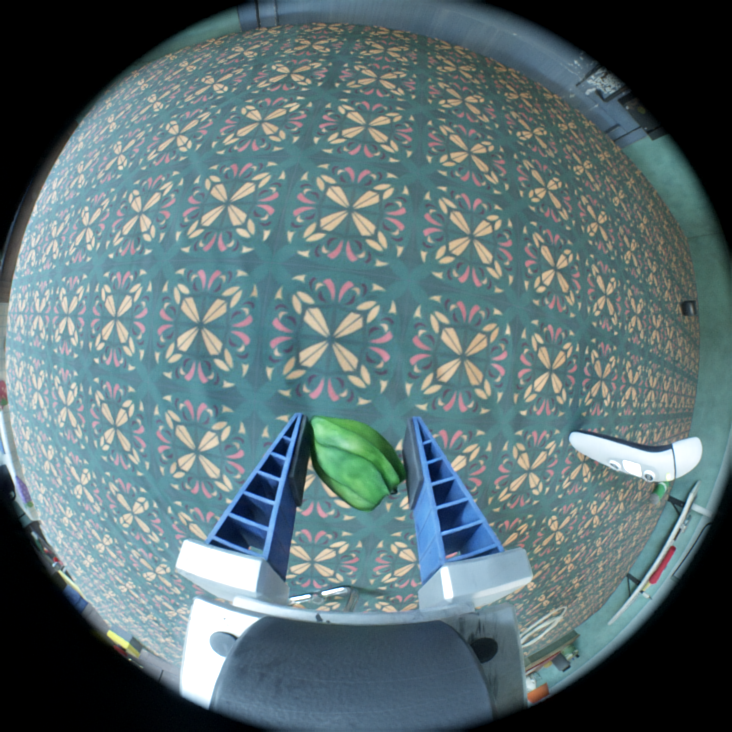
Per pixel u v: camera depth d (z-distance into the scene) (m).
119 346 0.157
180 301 0.163
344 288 0.178
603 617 0.424
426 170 0.179
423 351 0.188
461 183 0.183
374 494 0.091
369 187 0.174
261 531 0.064
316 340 0.178
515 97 0.184
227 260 0.166
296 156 0.165
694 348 0.289
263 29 0.127
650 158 0.230
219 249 0.164
